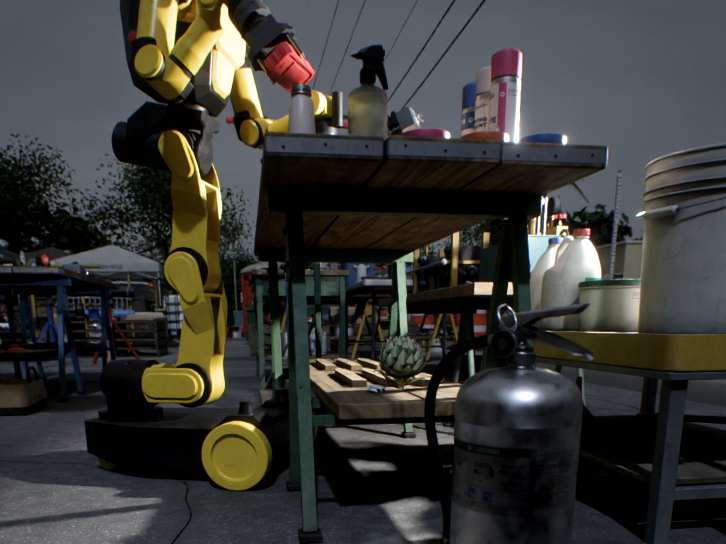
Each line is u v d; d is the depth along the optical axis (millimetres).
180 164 1814
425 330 10001
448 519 1021
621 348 1383
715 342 1225
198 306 1900
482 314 10558
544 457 833
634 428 1978
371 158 1177
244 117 2027
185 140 1807
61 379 3837
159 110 1813
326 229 2078
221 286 2041
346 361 2430
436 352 9414
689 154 1265
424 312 3867
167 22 1558
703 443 1587
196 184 1827
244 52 1878
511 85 1401
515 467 837
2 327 8651
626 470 1433
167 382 1962
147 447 1884
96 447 1990
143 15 1547
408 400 1374
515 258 1484
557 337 857
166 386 1965
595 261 1775
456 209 1470
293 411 1682
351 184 1378
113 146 1876
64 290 3911
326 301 10061
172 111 1806
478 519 878
